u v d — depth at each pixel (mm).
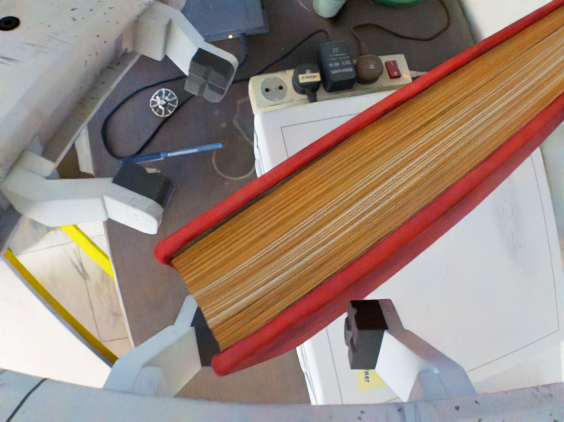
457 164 66
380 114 70
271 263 65
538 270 323
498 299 317
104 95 125
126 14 110
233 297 63
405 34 488
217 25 437
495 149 65
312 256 64
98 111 442
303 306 56
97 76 125
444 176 66
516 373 338
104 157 440
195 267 66
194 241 67
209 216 65
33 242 1124
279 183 69
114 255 435
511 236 321
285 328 56
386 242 59
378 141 70
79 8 101
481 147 67
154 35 129
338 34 478
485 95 72
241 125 459
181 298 441
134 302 435
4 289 525
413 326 307
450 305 312
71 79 94
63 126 113
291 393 448
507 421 52
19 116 80
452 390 69
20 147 81
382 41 483
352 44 479
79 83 112
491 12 460
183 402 60
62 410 54
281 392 447
